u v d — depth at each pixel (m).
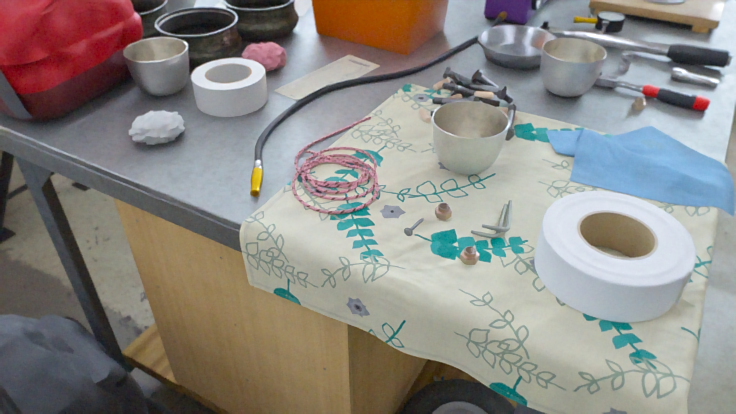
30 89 0.873
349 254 0.682
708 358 1.641
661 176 0.777
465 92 0.952
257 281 0.766
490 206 0.757
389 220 0.735
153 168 0.827
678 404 0.532
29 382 1.058
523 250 0.691
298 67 1.087
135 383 1.243
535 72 1.070
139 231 1.093
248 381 1.209
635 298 0.581
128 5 0.993
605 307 0.595
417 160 0.841
